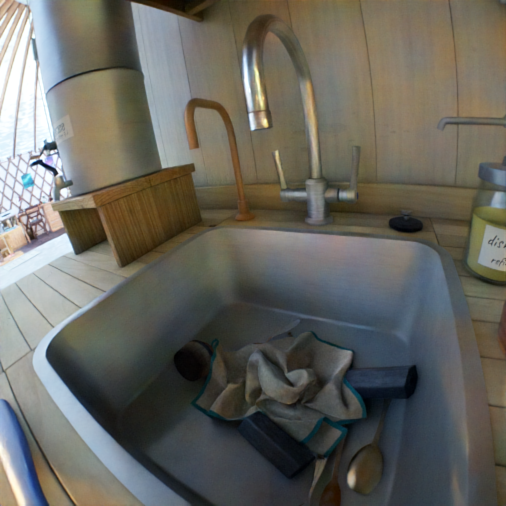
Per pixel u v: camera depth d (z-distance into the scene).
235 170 0.500
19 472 0.088
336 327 0.445
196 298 0.488
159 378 0.396
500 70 0.240
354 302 0.421
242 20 0.411
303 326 0.465
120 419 0.321
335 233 0.398
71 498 0.101
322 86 0.412
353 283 0.408
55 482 0.107
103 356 0.318
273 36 0.403
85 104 0.345
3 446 0.107
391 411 0.275
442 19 0.251
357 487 0.199
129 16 0.350
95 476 0.115
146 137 0.443
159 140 0.674
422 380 0.238
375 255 0.369
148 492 0.107
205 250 0.504
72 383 0.256
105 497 0.103
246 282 0.535
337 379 0.310
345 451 0.244
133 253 0.431
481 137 0.306
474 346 0.154
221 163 0.607
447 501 0.086
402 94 0.348
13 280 0.596
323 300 0.454
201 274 0.498
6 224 4.687
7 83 2.792
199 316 0.498
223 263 0.533
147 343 0.388
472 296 0.207
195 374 0.356
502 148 0.292
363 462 0.220
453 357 0.164
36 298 0.358
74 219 0.514
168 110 0.610
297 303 0.488
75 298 0.339
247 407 0.328
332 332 0.436
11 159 4.751
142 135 0.432
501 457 0.081
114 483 0.112
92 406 0.272
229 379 0.371
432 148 0.363
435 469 0.120
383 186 0.425
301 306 0.486
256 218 0.535
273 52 0.420
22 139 4.492
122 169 0.414
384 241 0.353
